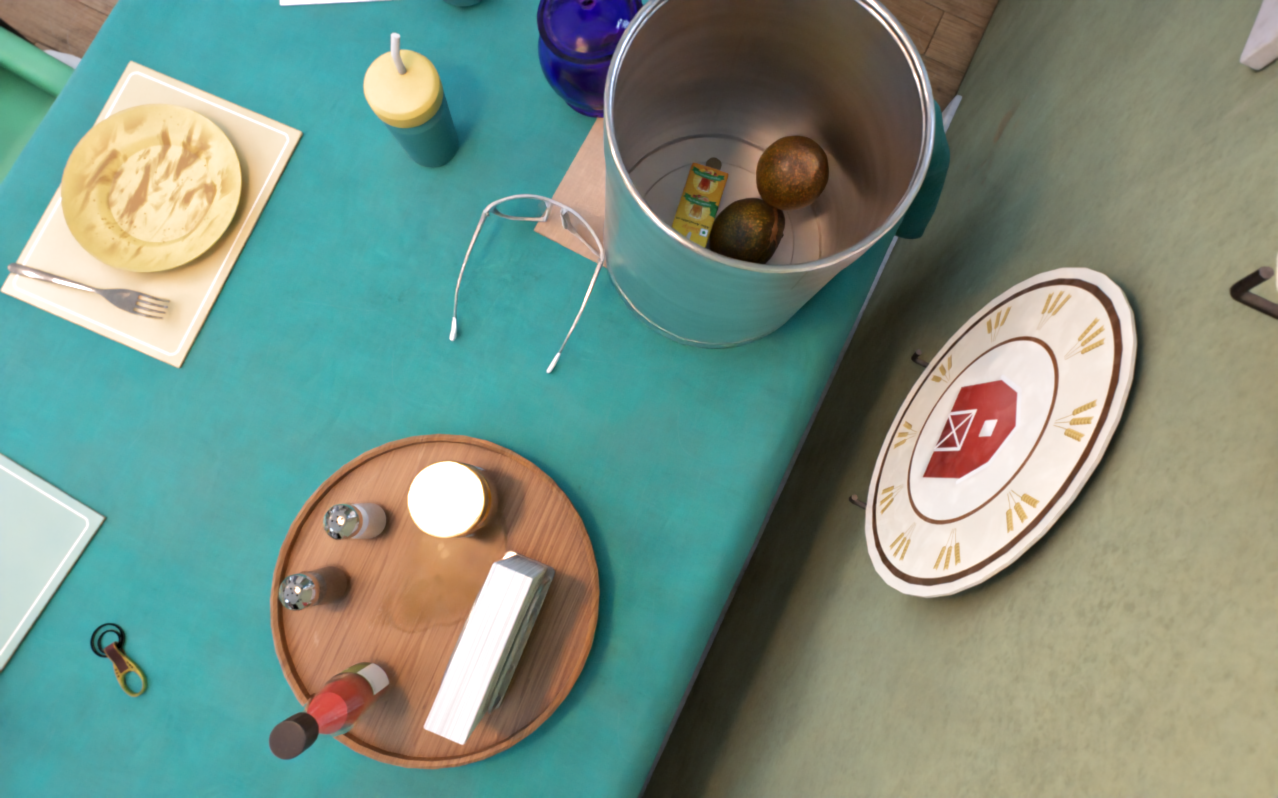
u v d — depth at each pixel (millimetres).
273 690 759
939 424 671
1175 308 479
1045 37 1132
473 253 825
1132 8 820
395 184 834
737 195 824
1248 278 318
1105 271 594
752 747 890
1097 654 399
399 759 714
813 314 813
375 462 763
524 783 751
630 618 774
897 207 542
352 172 835
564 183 833
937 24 1695
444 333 812
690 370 811
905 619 649
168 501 783
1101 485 467
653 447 799
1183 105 599
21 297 805
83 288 796
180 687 758
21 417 792
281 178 833
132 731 751
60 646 761
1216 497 370
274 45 854
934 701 538
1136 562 404
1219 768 301
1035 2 1318
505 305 817
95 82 837
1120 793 342
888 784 546
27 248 812
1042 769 399
